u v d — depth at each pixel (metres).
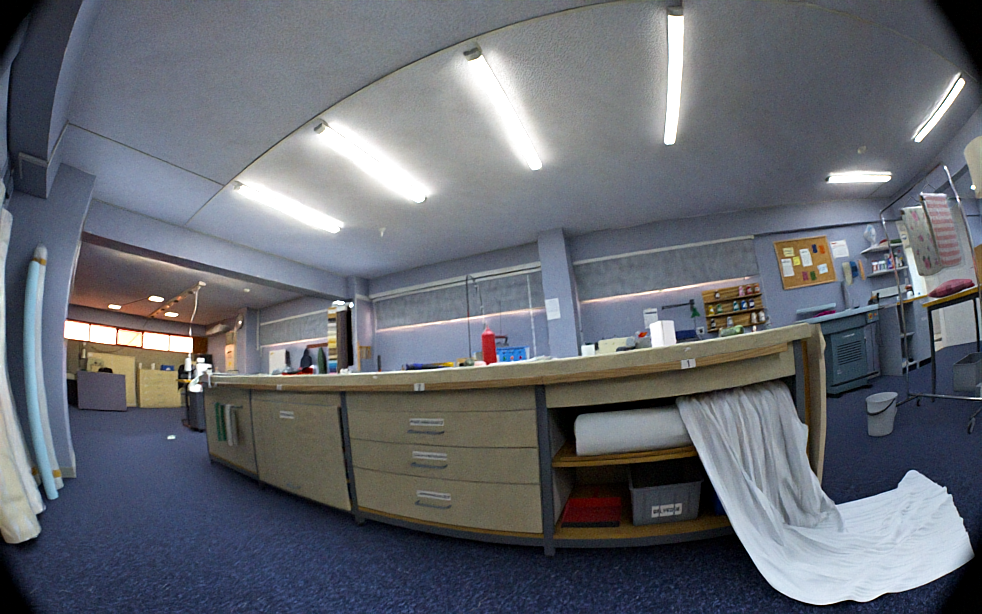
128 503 0.982
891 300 2.197
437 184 2.696
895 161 1.458
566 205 3.230
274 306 6.163
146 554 0.645
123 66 0.685
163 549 0.749
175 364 6.538
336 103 1.608
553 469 1.273
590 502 1.348
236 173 2.012
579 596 0.830
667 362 1.031
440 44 1.325
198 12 0.697
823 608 0.303
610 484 1.593
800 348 0.873
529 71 1.547
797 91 1.289
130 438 2.354
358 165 2.279
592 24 1.201
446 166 2.447
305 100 1.529
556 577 0.974
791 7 0.705
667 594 0.719
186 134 1.429
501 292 4.317
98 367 4.209
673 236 3.550
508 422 1.267
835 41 0.737
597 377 1.116
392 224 3.360
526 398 1.255
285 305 6.001
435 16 1.149
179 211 2.245
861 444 1.071
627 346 3.422
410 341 4.807
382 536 1.380
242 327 6.114
